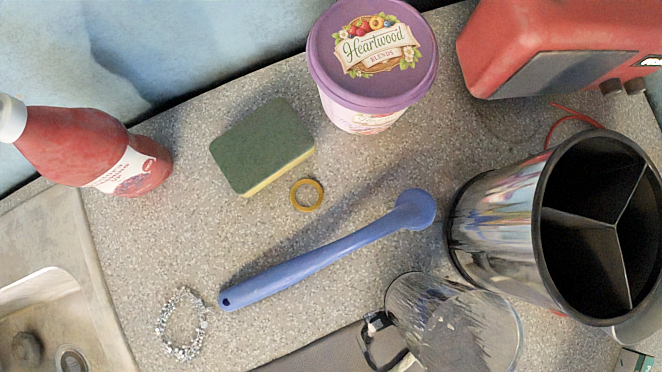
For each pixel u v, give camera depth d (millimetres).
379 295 347
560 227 233
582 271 224
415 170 366
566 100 379
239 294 333
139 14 239
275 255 354
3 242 354
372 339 291
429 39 270
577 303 229
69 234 355
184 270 352
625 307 180
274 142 339
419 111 376
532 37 234
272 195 364
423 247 354
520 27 238
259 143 339
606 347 332
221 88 382
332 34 271
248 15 303
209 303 347
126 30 248
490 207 253
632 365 299
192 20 276
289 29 353
